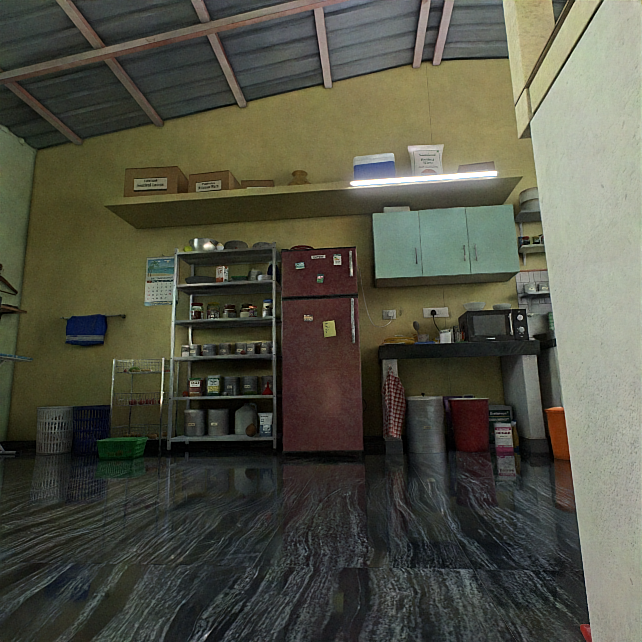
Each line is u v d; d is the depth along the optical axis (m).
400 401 3.239
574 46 0.444
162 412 3.946
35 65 3.484
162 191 3.875
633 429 0.360
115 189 4.399
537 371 3.178
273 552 1.274
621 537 0.384
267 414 3.533
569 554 1.204
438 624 0.863
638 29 0.333
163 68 3.824
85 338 4.055
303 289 3.305
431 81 4.243
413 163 3.901
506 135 4.066
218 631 0.857
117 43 3.518
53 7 3.142
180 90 4.110
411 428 3.262
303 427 3.125
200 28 3.381
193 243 3.881
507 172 3.433
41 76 3.684
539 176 0.527
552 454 2.974
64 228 4.382
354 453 3.096
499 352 3.200
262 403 3.866
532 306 3.761
